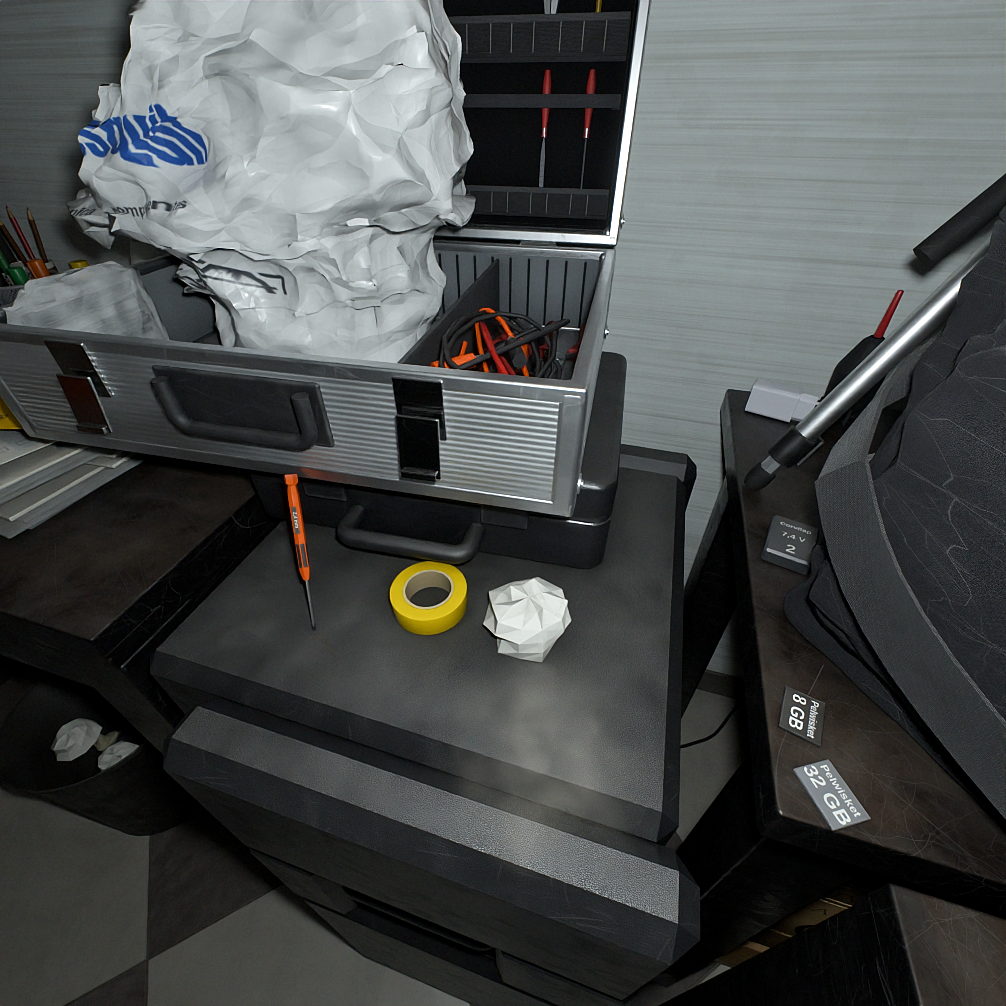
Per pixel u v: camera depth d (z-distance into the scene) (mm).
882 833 260
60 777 840
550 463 307
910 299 566
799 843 279
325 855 326
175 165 364
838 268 568
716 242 587
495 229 543
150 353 322
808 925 685
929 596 237
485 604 391
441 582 398
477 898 272
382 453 333
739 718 1071
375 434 324
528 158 540
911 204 516
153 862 867
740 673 1057
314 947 780
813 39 465
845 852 270
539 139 529
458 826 271
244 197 356
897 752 293
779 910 427
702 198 565
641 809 279
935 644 226
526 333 404
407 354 340
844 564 267
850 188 522
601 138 517
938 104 467
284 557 430
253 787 293
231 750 303
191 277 432
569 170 538
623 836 277
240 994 739
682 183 562
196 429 338
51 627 362
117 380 346
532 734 311
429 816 275
